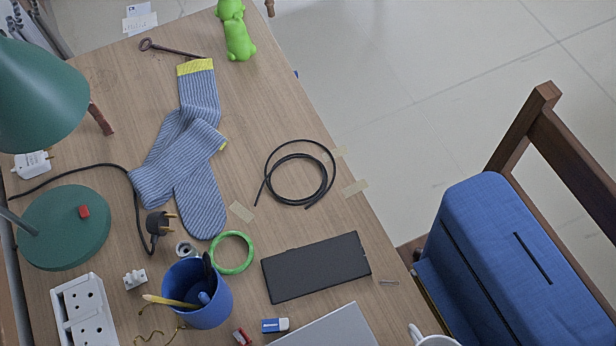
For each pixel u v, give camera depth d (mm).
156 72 1013
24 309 842
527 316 656
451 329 844
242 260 821
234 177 892
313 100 1882
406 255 1119
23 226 803
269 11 2049
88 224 842
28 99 564
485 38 1967
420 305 770
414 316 763
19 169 894
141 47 1033
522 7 2028
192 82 989
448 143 1762
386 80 1903
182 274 755
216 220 851
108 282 818
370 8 2076
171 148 914
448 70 1907
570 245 1570
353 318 746
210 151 911
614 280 1513
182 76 997
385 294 781
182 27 1064
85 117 972
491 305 726
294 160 900
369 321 764
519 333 675
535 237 703
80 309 761
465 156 1735
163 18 2121
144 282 813
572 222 1603
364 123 1821
